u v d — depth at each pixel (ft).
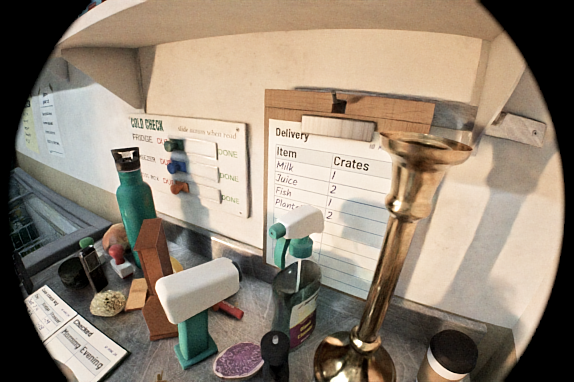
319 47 1.081
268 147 1.258
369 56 1.006
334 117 1.040
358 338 1.042
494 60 0.718
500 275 1.076
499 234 1.019
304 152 1.175
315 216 1.036
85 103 2.126
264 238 1.508
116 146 2.113
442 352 0.928
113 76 1.487
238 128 1.397
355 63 1.042
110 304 1.339
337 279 1.366
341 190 1.161
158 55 1.512
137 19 0.843
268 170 1.306
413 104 0.900
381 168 1.041
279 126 1.184
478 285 1.145
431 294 1.284
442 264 1.197
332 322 1.472
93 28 0.863
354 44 1.013
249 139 1.442
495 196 0.976
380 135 0.694
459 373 0.870
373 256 1.212
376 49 0.983
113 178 2.343
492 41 0.739
